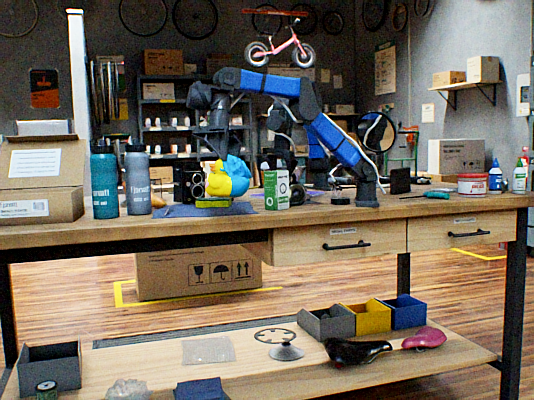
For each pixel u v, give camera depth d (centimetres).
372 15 727.3
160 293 348.3
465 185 167.1
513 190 173.7
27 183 148.8
